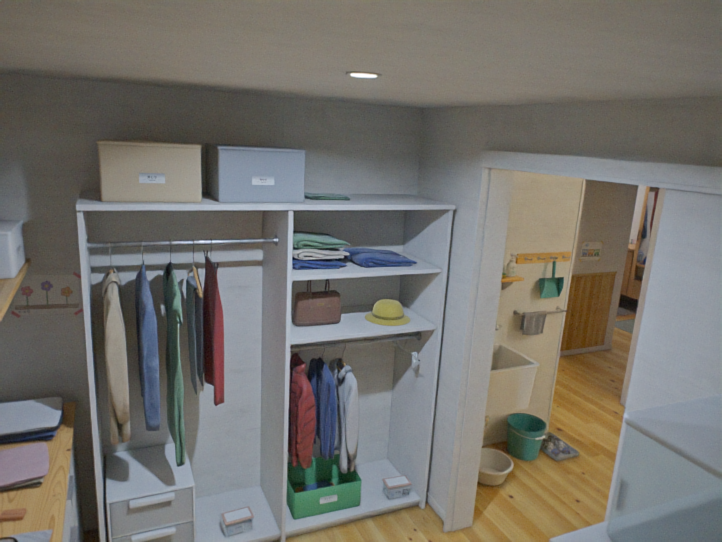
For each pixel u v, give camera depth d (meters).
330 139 3.000
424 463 3.238
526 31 0.877
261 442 3.251
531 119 2.379
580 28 0.833
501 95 2.050
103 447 2.907
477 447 3.041
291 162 2.519
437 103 2.686
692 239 1.698
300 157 2.531
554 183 3.705
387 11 0.793
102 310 2.739
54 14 0.956
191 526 2.743
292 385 2.900
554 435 4.172
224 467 3.223
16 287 2.050
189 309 2.637
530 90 1.805
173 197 2.347
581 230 5.529
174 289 2.390
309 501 3.056
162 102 2.621
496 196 2.682
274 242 2.712
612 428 4.379
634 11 0.714
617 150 1.987
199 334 2.659
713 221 1.636
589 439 4.194
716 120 1.660
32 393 2.702
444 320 3.091
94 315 2.730
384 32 0.952
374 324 2.997
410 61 1.289
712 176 1.620
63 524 1.884
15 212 2.488
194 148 2.330
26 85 2.390
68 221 2.583
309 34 1.011
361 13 0.815
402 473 3.502
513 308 3.827
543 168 2.246
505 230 2.755
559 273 3.922
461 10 0.761
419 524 3.163
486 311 2.832
